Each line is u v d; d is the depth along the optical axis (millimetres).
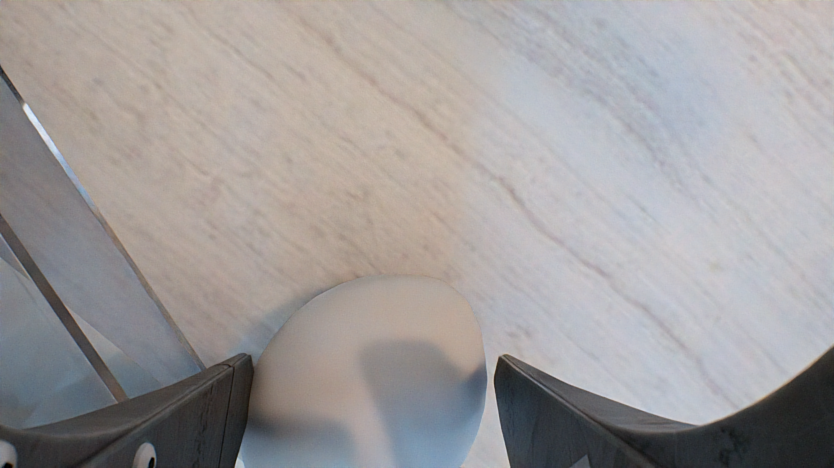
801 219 188
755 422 56
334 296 151
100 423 85
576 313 192
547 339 193
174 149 189
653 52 184
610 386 194
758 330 192
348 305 146
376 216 190
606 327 192
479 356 151
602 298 191
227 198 190
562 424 105
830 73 183
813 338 191
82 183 191
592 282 191
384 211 190
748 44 183
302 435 134
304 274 192
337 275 192
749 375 193
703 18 182
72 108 188
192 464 108
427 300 147
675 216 188
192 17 185
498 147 187
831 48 183
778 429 53
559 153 187
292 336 147
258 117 188
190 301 194
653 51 184
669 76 184
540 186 188
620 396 195
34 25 186
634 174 187
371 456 132
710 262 190
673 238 189
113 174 190
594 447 91
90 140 189
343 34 185
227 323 194
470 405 145
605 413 96
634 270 190
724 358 193
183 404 101
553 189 188
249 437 145
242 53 186
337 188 189
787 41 183
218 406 122
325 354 138
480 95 186
